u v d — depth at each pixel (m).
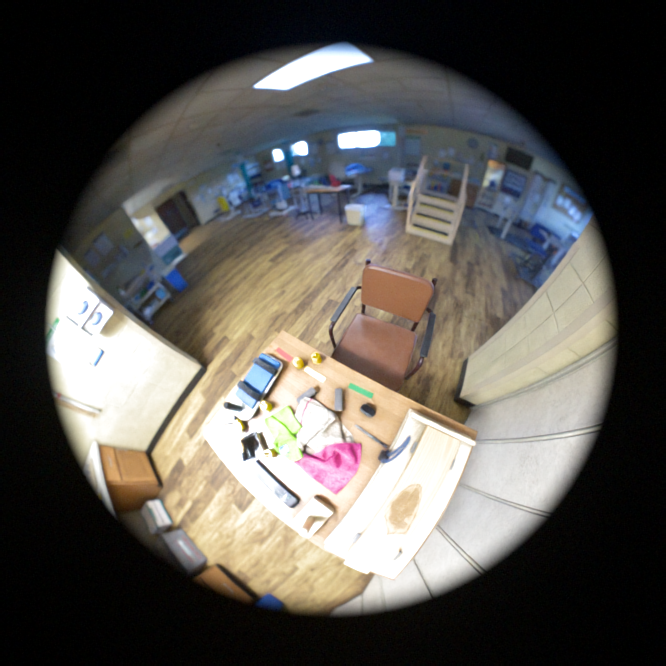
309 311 1.903
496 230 2.728
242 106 0.922
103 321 0.542
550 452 0.228
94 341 0.528
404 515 0.323
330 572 0.504
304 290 2.114
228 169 5.471
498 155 1.977
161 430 1.190
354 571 0.497
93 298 0.452
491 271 1.961
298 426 0.575
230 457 0.468
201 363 1.654
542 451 0.267
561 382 0.334
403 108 1.566
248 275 2.536
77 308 0.355
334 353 1.063
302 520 0.367
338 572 0.500
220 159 3.880
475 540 0.245
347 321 1.760
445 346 1.447
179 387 1.351
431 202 2.570
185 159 1.925
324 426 0.555
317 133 4.180
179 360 1.291
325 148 4.662
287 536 0.714
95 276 1.702
